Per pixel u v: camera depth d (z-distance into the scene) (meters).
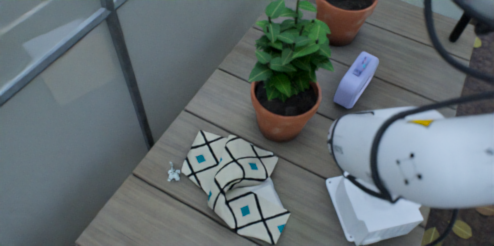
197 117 0.849
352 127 0.454
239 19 1.294
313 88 0.780
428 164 0.317
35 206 0.749
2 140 0.615
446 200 0.320
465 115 1.827
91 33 0.710
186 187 0.749
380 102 0.902
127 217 0.708
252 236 0.693
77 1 0.639
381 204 0.662
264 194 0.734
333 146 0.509
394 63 0.980
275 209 0.729
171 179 0.757
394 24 1.069
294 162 0.797
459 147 0.309
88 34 0.703
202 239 0.692
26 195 0.714
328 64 0.649
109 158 0.939
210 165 0.775
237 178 0.709
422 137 0.329
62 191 0.812
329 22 0.936
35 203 0.746
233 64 0.946
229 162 0.751
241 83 0.912
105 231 0.691
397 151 0.350
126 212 0.714
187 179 0.759
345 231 0.710
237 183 0.737
